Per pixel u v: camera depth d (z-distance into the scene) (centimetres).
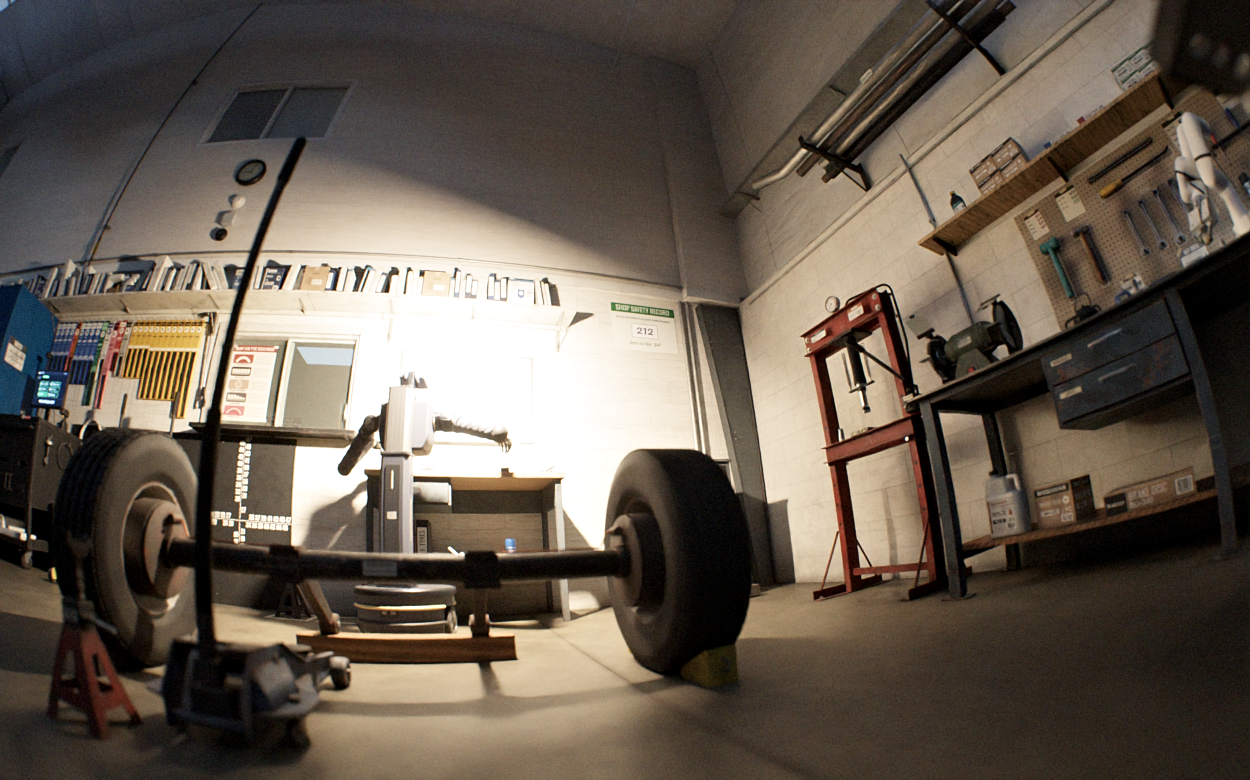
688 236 461.2
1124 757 27.1
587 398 378.5
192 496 110.1
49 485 133.5
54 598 80.1
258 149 310.9
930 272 255.3
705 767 65.4
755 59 445.5
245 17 330.4
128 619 62.5
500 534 319.7
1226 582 50.2
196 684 49.2
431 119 397.9
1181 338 82.8
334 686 102.6
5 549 94.8
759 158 453.5
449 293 333.3
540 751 75.0
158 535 83.3
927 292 258.3
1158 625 55.9
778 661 130.8
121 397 212.0
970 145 215.7
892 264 283.9
